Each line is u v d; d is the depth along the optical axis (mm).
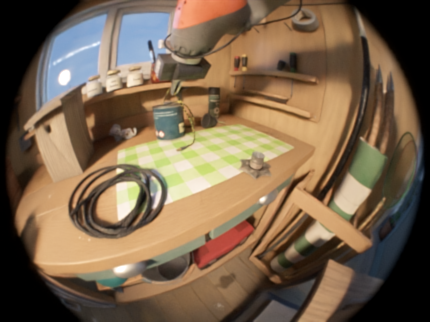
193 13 113
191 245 258
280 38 364
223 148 383
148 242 140
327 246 436
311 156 449
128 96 485
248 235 701
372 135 166
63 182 197
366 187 194
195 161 317
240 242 676
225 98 807
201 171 283
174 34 163
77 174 233
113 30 265
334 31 148
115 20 225
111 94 355
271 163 322
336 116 339
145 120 569
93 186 212
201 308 463
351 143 246
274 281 593
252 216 968
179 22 135
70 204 148
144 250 135
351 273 109
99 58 311
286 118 544
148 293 411
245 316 337
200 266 522
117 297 302
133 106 524
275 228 520
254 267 745
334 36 167
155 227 163
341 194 288
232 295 558
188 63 232
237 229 695
